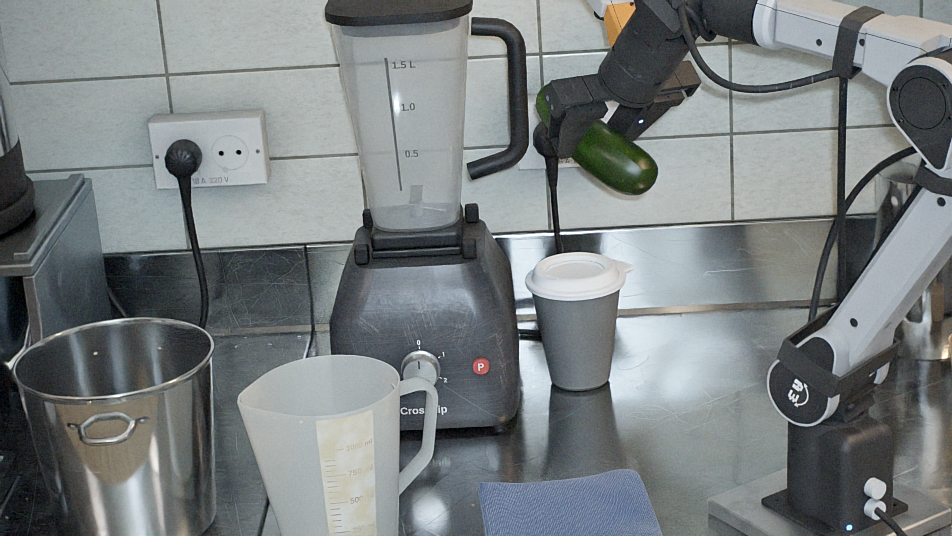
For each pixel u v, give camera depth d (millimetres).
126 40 1987
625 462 1741
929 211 1422
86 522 1614
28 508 1731
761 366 1924
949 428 1765
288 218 2054
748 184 2030
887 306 1475
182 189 1981
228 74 1998
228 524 1677
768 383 1558
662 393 1877
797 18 1456
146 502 1605
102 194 2049
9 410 1921
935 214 1419
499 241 2053
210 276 2075
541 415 1847
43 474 1631
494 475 1733
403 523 1658
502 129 2013
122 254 2070
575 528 1614
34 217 1862
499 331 1791
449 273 1790
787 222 2039
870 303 1485
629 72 1600
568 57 1984
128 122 2019
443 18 1711
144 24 1981
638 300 2075
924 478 1676
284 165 2033
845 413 1552
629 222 2048
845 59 1434
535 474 1730
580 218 2047
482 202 2043
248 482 1752
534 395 1892
